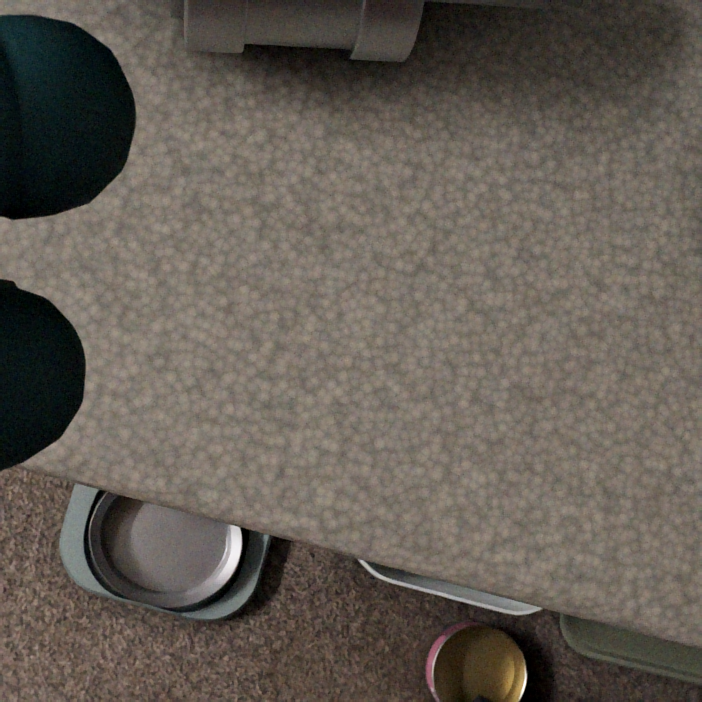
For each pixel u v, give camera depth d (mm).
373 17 146
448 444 163
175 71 164
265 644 1056
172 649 1044
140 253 160
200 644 1048
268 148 164
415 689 1070
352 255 164
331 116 166
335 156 166
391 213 166
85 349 157
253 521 160
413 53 169
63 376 70
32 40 64
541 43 172
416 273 165
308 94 166
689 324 170
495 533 162
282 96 166
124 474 157
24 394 68
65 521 1023
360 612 1072
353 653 1066
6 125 62
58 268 158
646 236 171
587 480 165
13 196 65
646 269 170
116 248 160
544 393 166
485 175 168
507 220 168
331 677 1061
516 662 1074
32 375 69
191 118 163
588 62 173
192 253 161
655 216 171
